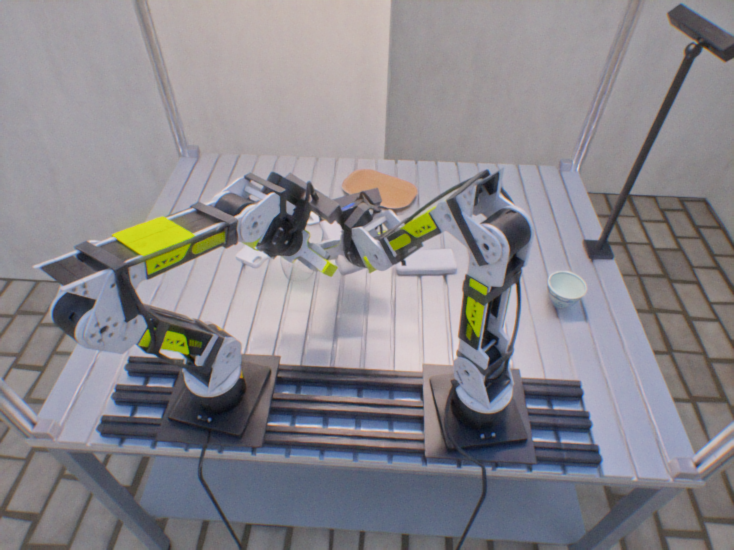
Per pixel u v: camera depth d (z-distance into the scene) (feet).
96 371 3.276
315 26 4.439
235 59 4.711
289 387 3.196
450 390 2.734
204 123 5.231
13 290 7.180
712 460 2.625
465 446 2.754
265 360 3.196
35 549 4.867
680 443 2.941
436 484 4.540
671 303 7.034
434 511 4.378
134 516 4.079
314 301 3.748
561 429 2.967
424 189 4.644
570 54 7.133
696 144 7.983
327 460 2.900
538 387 3.086
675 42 6.910
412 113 7.976
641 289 7.234
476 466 2.845
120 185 5.919
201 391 2.734
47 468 5.405
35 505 5.136
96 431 2.987
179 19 4.486
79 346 3.413
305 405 2.998
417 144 8.373
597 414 3.069
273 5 4.339
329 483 4.544
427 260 3.885
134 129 5.349
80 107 5.207
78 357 3.351
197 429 2.870
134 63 4.816
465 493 4.485
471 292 2.246
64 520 5.036
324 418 3.090
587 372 3.277
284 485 4.531
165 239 2.050
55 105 5.213
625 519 3.375
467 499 4.449
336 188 4.652
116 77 4.935
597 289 3.783
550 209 4.506
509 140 8.188
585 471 2.826
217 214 2.252
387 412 2.967
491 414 2.689
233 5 4.365
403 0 6.792
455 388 2.782
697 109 7.569
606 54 7.095
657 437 2.991
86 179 5.893
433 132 8.189
